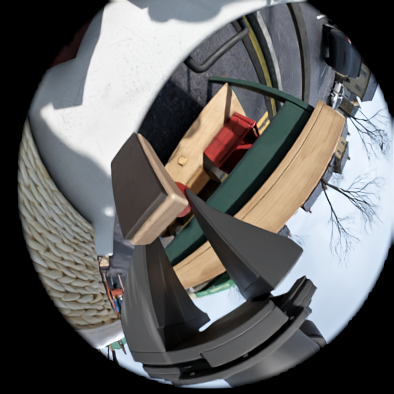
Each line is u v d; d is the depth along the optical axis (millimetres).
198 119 650
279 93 346
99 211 133
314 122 232
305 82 632
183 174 899
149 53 58
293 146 279
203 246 408
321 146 216
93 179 101
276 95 360
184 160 771
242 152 965
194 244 477
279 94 346
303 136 258
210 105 623
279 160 333
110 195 135
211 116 685
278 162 334
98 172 103
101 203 129
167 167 759
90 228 114
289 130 319
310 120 241
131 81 69
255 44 507
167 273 51
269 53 584
